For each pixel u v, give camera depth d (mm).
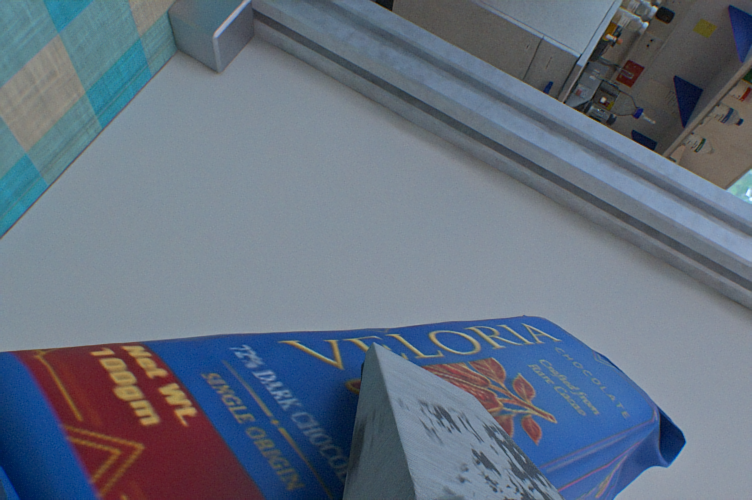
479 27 2647
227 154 321
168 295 292
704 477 285
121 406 58
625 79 3345
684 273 321
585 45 2531
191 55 335
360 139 332
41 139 285
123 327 285
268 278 300
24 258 292
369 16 323
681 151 3481
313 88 340
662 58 3214
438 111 329
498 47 2680
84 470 51
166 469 55
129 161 315
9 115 261
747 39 2765
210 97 332
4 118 260
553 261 317
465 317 302
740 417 297
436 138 336
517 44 2615
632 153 308
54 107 282
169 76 335
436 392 72
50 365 59
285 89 338
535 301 308
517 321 125
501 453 63
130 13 294
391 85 332
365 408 65
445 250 313
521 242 319
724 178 3618
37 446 51
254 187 316
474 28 2665
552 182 320
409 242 313
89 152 314
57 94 279
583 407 104
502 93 315
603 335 305
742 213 301
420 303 302
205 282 296
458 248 315
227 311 292
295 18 320
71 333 282
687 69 3191
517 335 117
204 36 315
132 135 320
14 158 276
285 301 296
